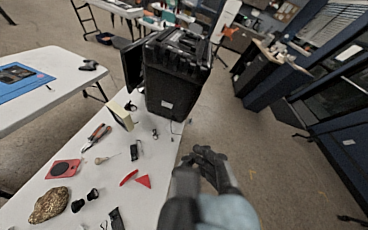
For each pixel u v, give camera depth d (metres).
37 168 0.866
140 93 0.877
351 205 1.502
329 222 1.267
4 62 0.707
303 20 3.384
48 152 0.944
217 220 0.082
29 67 0.732
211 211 0.088
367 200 1.493
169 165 0.606
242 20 3.811
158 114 0.731
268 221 1.096
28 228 0.363
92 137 0.566
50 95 0.659
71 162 0.481
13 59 0.739
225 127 1.739
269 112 2.412
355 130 1.777
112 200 0.459
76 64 0.873
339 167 1.808
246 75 2.174
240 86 2.258
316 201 1.387
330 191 1.548
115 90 1.569
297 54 3.204
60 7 2.667
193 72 0.409
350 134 1.812
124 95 0.818
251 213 0.089
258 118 2.151
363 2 2.198
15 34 1.689
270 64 1.721
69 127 1.109
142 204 0.477
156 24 1.722
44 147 0.957
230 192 0.108
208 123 1.688
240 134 1.738
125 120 0.532
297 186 1.444
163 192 0.524
